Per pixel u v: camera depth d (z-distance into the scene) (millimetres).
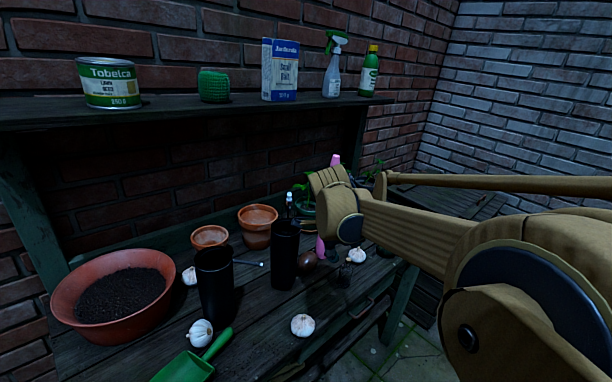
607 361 85
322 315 737
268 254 926
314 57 1042
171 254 865
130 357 582
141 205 808
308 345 753
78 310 597
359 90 1137
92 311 596
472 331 109
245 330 671
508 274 119
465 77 1718
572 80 1389
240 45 830
